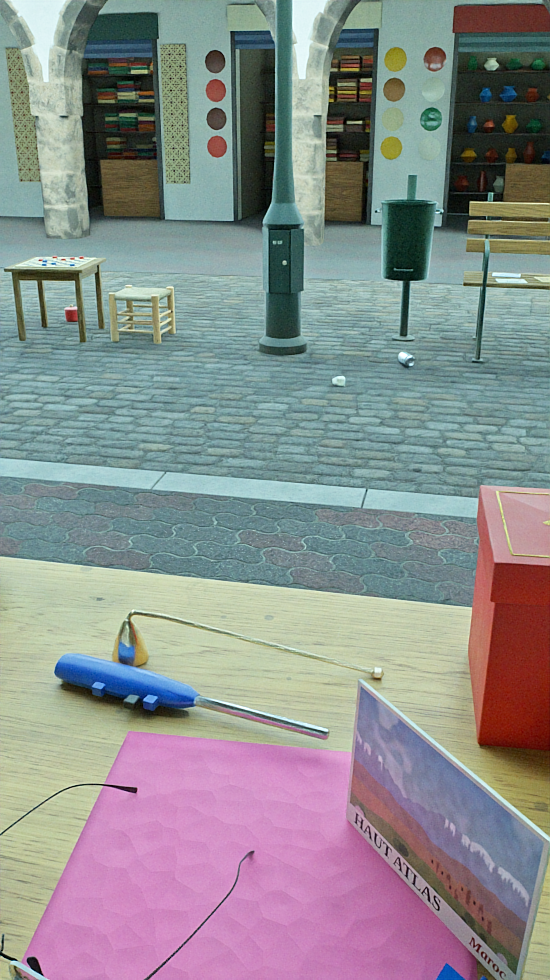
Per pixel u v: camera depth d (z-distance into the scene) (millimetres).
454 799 447
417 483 3303
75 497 3161
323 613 777
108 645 728
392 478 3349
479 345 4972
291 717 640
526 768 589
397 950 457
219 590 815
